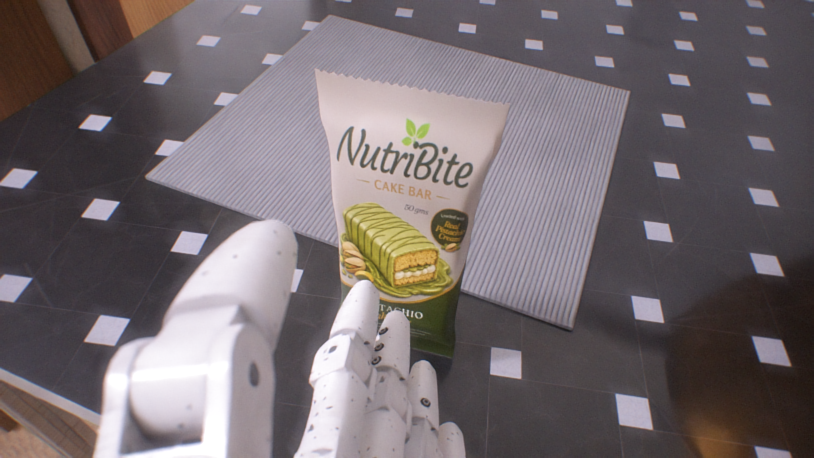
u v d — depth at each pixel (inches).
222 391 2.18
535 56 23.24
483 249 15.57
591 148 18.98
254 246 3.06
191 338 2.36
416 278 10.67
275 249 3.15
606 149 18.99
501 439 12.05
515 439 12.07
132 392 2.24
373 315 6.59
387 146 8.55
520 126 19.61
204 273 2.81
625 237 16.40
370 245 10.33
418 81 21.20
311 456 4.37
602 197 17.32
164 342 2.38
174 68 21.09
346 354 5.56
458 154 8.42
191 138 18.14
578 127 19.76
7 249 14.81
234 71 21.19
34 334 13.15
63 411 23.00
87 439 25.01
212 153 17.69
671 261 15.85
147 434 2.28
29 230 15.30
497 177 17.69
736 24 26.23
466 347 13.56
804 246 16.56
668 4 27.32
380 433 5.60
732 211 17.43
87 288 14.11
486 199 16.97
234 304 2.64
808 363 13.82
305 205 16.35
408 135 8.42
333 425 4.81
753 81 22.81
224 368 2.21
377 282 11.14
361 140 8.60
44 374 12.49
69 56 33.96
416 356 13.31
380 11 25.18
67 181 16.67
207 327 2.50
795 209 17.65
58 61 33.19
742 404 12.95
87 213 15.84
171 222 15.79
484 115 8.08
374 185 9.06
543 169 18.08
